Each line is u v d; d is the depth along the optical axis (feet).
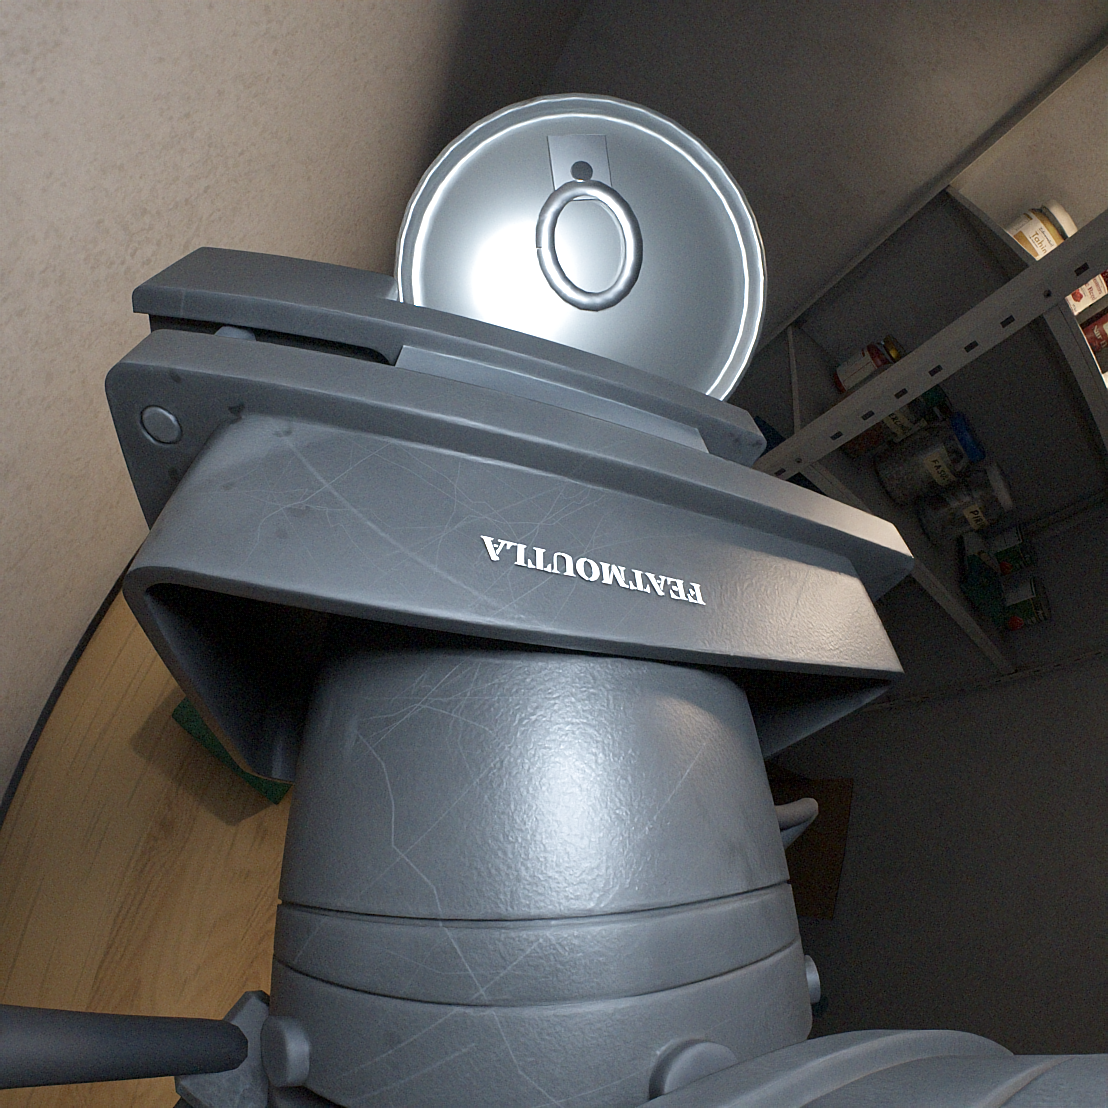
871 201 1.762
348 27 0.602
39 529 0.672
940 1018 1.764
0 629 0.628
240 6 0.376
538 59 1.505
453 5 0.790
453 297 0.258
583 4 1.356
